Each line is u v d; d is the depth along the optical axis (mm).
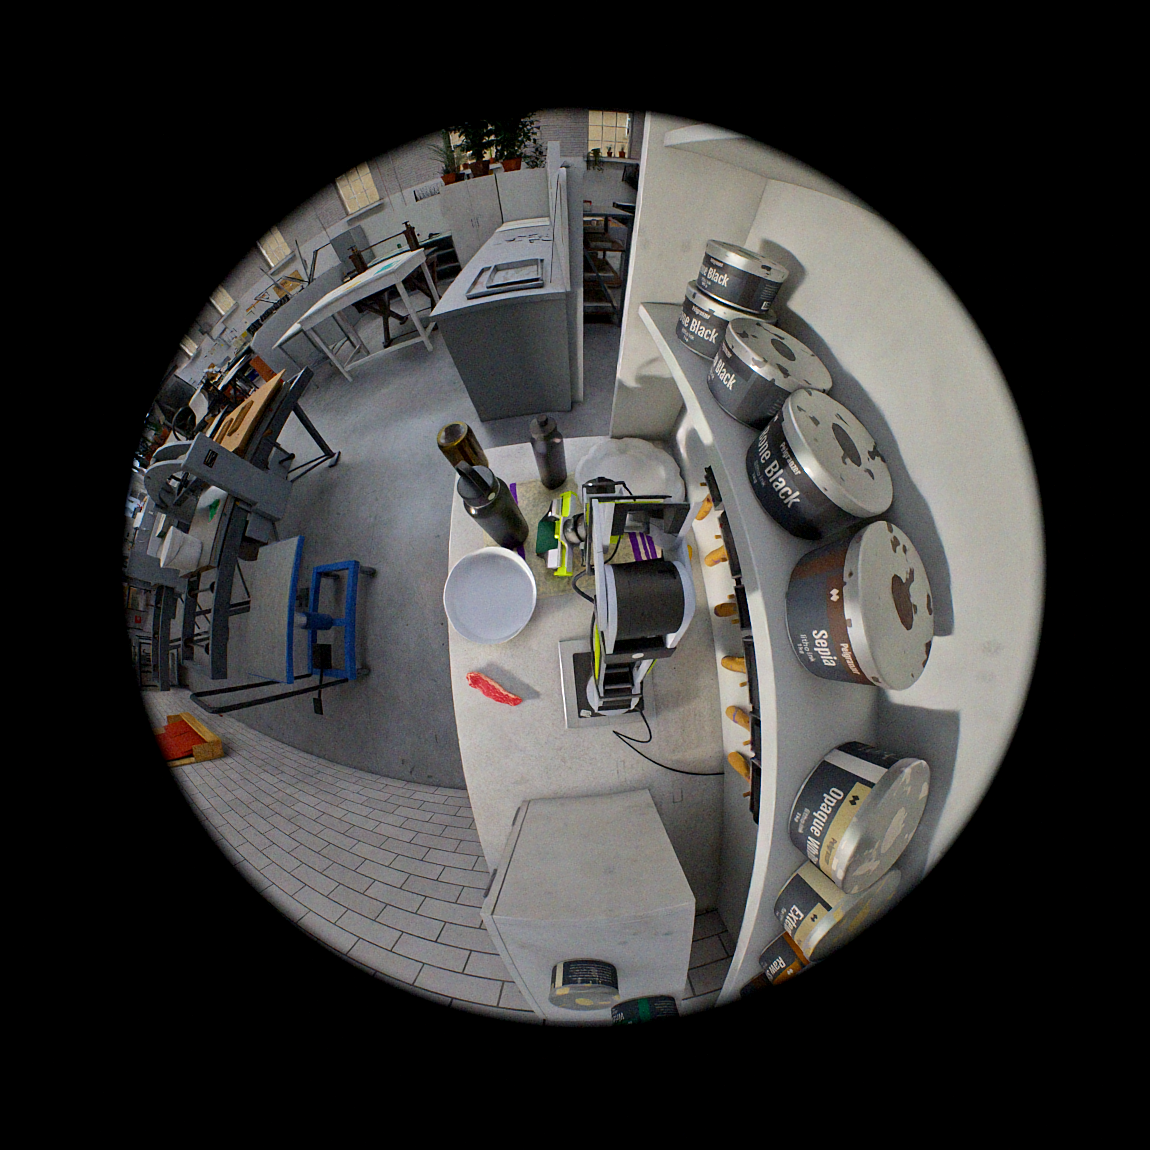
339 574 1432
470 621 544
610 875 230
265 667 677
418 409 1806
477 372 1298
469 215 1678
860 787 90
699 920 299
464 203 1457
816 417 140
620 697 318
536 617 558
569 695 501
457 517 619
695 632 550
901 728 116
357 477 1638
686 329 240
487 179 1159
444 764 1151
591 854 279
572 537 490
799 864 110
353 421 1824
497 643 495
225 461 632
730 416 228
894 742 119
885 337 90
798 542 192
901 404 105
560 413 1745
